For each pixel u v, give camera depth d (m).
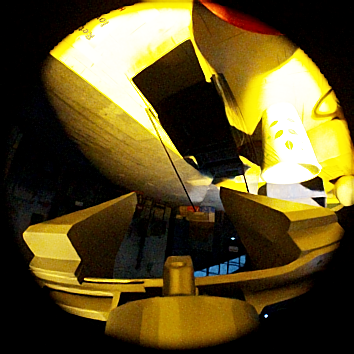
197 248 6.542
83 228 0.071
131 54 0.179
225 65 0.180
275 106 0.221
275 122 0.210
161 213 6.995
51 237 0.061
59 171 3.369
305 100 0.204
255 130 0.289
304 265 0.051
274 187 0.486
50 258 0.067
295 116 0.204
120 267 4.907
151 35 0.155
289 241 0.059
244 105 0.236
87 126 1.872
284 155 0.182
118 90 0.237
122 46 0.169
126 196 0.120
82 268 0.067
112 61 0.189
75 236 0.066
